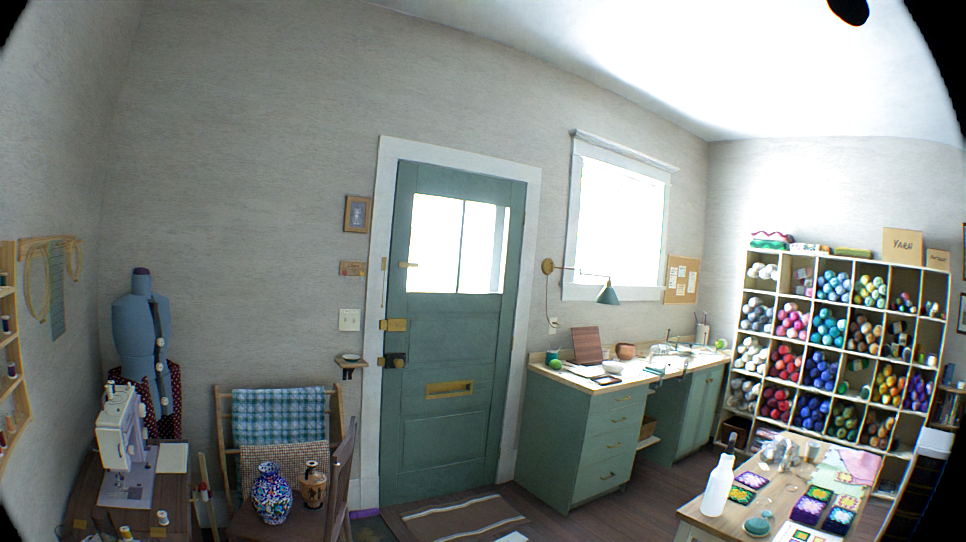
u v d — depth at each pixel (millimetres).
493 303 2675
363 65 2113
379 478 2391
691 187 3779
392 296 2328
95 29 930
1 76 360
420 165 2332
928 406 1650
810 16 1371
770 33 1689
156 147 1635
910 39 900
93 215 1415
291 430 1901
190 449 1829
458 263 2526
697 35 1970
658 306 3639
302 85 1965
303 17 1906
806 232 3036
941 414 1491
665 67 2484
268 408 1843
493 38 2463
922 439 1190
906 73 1257
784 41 1708
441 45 2328
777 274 3004
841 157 2687
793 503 1213
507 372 2791
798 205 3097
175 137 1678
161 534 874
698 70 2406
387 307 2320
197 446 1849
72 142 1026
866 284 2317
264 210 1952
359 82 2115
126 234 1605
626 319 3409
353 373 2273
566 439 2524
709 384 3207
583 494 2490
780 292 3009
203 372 1857
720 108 2962
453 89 2401
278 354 2053
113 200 1551
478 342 2653
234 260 1900
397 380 2391
